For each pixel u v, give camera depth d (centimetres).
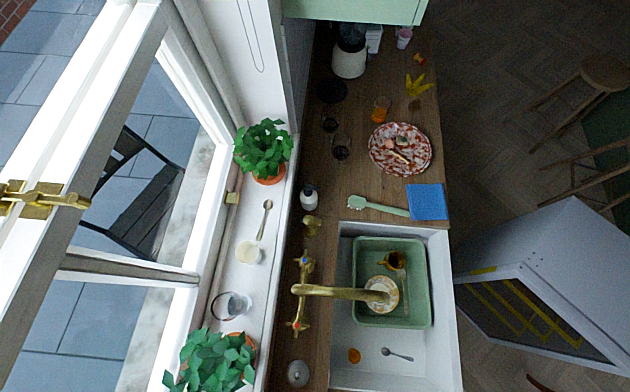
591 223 105.9
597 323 92.0
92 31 39.6
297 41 82.7
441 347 93.2
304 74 105.8
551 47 265.4
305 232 94.9
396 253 116.1
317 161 109.0
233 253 77.6
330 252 94.8
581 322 92.0
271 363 80.6
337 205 101.7
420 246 109.1
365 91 123.6
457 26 275.6
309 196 91.2
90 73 36.7
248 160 74.0
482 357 161.4
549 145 220.7
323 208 101.2
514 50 263.1
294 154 90.7
